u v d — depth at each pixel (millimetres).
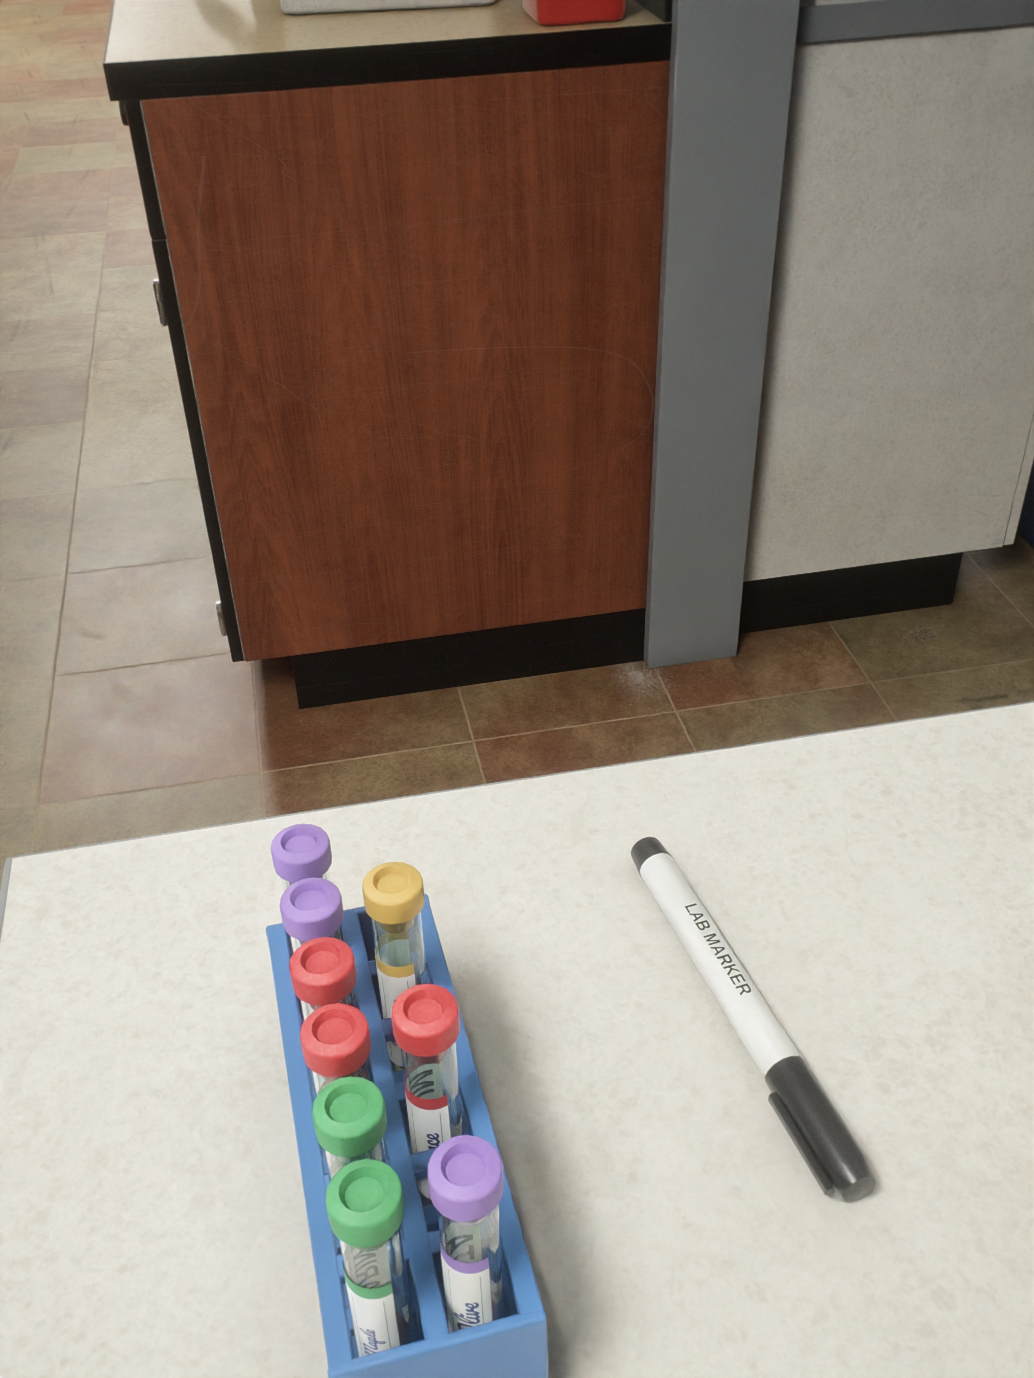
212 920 449
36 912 454
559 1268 349
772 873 459
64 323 3232
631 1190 366
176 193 1537
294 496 1792
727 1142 377
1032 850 465
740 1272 347
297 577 1867
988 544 2120
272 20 1599
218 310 1625
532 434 1808
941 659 2063
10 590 2289
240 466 1751
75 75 5211
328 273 1625
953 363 1912
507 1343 294
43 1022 417
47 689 2062
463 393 1752
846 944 433
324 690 1994
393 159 1562
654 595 1981
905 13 1607
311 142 1533
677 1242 354
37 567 2347
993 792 489
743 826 478
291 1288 346
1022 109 1713
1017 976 421
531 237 1648
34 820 1825
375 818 487
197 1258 354
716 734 1933
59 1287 349
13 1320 342
